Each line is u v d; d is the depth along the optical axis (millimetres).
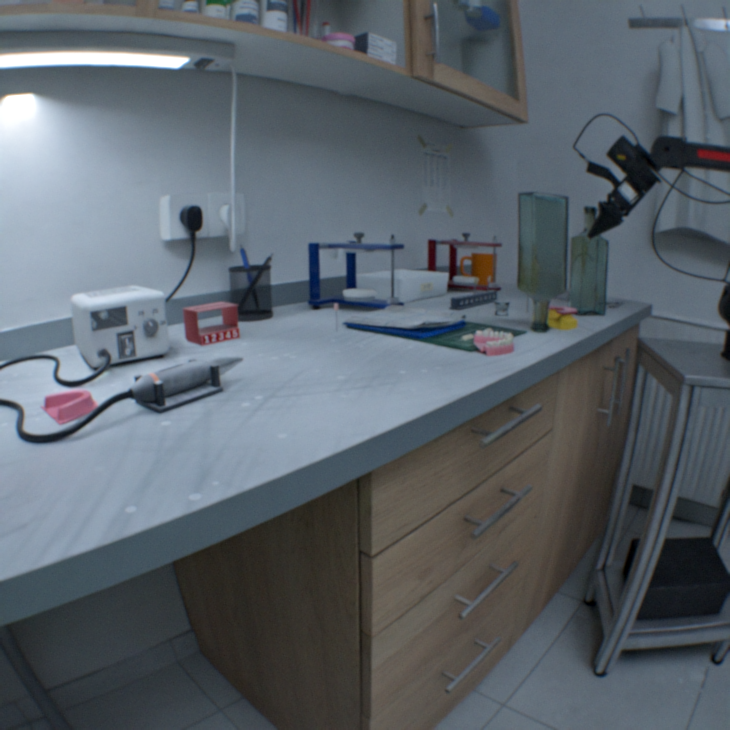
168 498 304
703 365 773
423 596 582
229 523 313
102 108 705
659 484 796
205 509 297
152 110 776
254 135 950
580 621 1124
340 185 1148
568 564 1129
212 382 509
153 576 960
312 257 980
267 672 769
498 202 1687
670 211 1314
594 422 998
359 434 408
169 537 280
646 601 894
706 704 727
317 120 1056
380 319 798
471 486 611
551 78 1539
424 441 458
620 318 944
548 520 894
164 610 990
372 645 524
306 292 1116
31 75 586
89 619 848
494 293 1117
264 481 331
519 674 980
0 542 231
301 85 1000
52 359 652
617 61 1333
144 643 956
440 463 544
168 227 825
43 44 471
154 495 306
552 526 925
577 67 1451
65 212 710
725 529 1014
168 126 809
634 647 874
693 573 895
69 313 755
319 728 690
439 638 652
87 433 401
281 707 778
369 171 1207
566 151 1591
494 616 804
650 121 1326
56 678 785
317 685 645
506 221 1750
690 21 1066
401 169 1290
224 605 818
